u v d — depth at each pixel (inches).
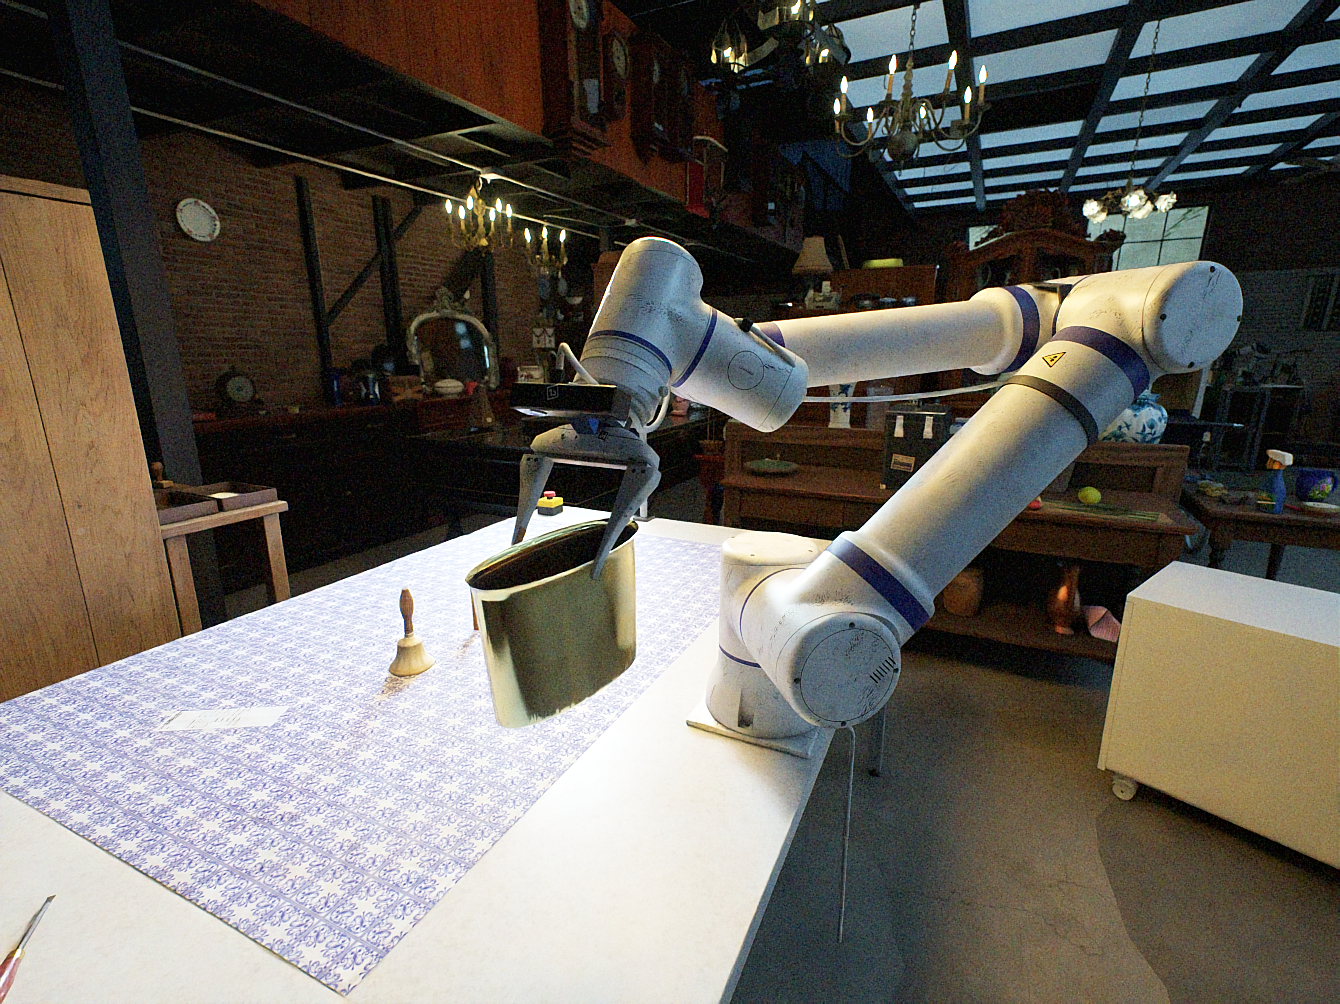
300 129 144.05
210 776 36.55
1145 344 31.41
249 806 34.16
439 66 108.25
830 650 30.49
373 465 171.63
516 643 23.06
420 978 24.98
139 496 55.17
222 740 39.81
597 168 171.46
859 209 418.05
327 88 112.29
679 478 141.50
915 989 55.28
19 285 47.50
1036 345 36.81
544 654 23.75
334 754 38.30
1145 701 73.94
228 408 143.24
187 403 79.79
